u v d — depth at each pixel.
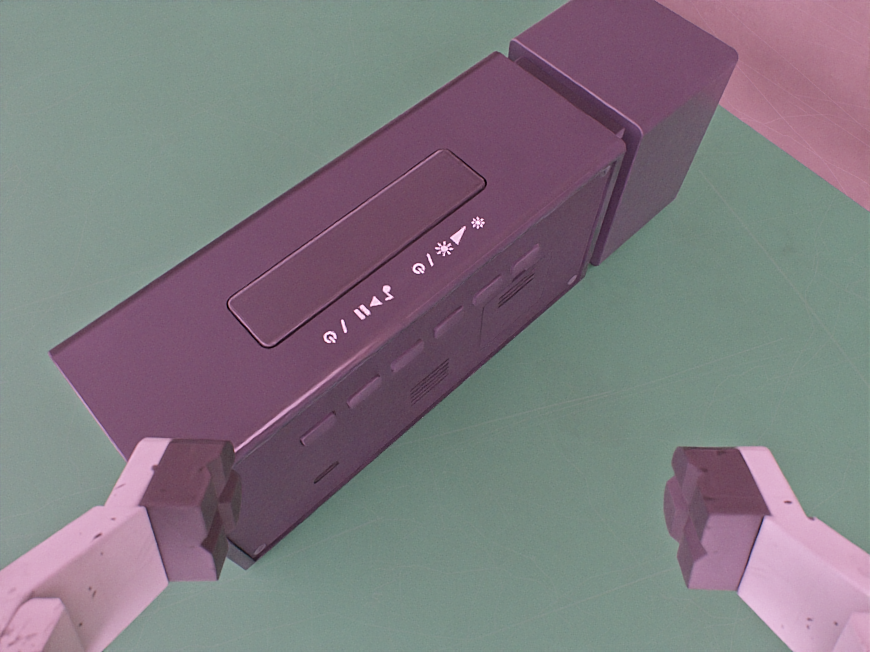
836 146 0.334
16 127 0.283
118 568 0.106
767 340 0.234
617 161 0.188
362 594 0.197
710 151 0.274
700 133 0.226
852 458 0.214
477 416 0.222
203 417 0.149
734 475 0.113
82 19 0.314
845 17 0.296
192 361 0.156
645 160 0.204
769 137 0.362
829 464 0.214
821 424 0.220
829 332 0.235
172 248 0.254
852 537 0.203
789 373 0.228
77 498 0.211
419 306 0.163
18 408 0.225
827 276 0.246
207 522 0.111
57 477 0.214
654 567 0.200
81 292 0.245
